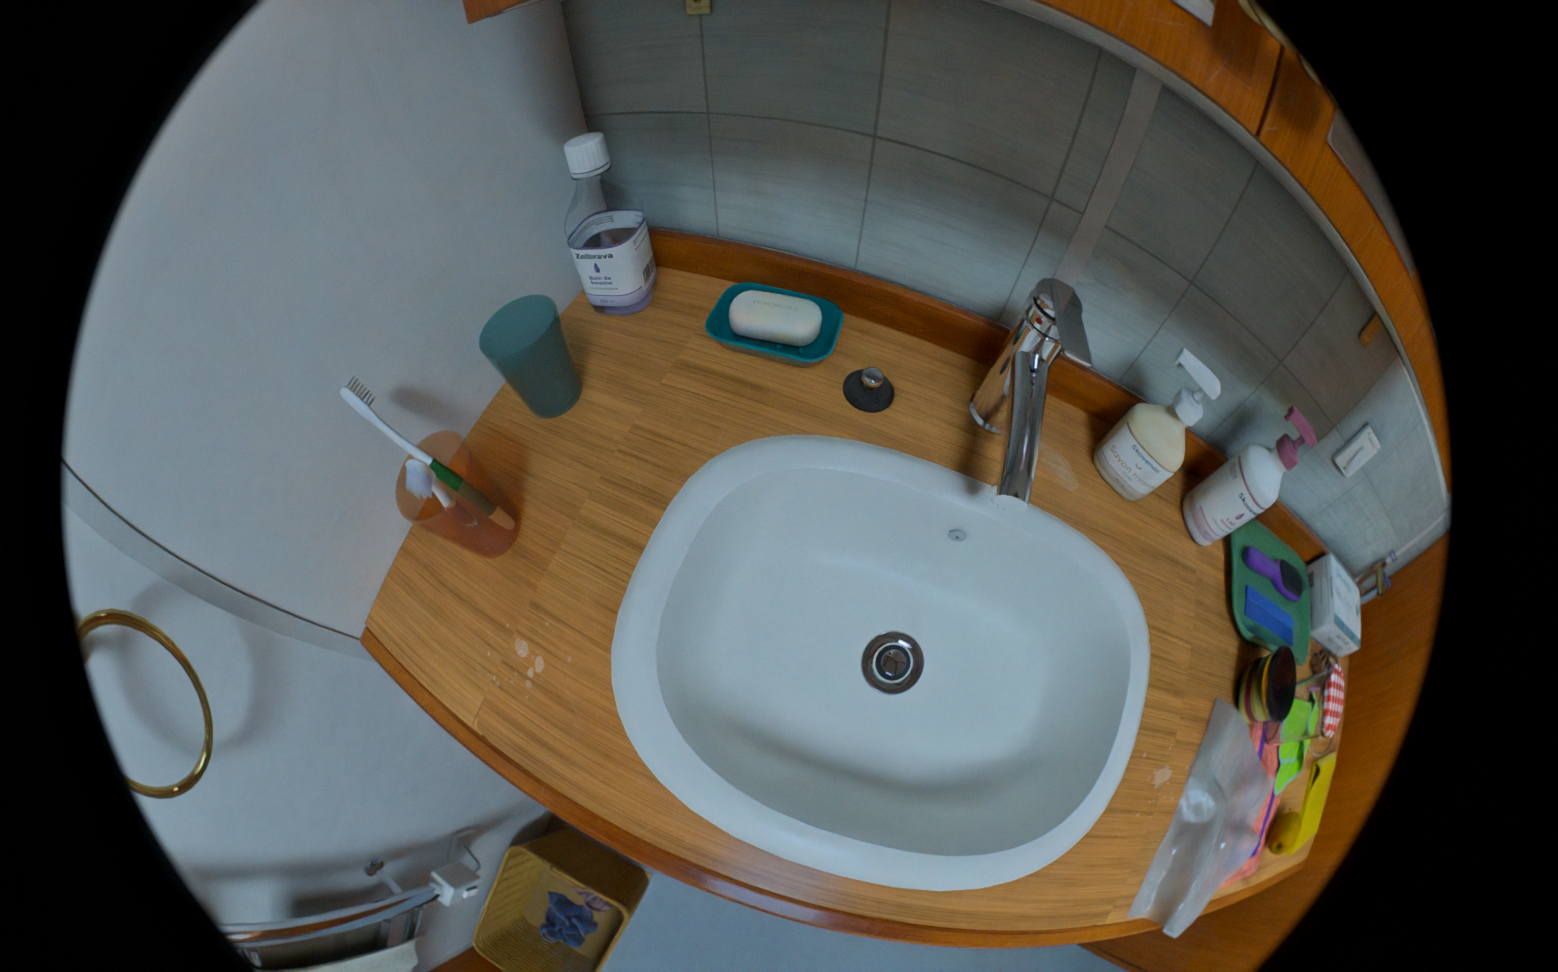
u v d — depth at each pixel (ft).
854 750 1.268
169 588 0.298
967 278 1.197
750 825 0.822
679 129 1.100
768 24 0.709
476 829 1.819
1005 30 0.499
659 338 1.463
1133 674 0.907
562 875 2.086
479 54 0.622
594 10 0.718
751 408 1.328
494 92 0.761
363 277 0.728
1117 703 0.910
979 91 0.683
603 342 1.467
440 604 1.073
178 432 0.316
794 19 0.678
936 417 1.308
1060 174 0.761
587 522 1.182
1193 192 0.539
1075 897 0.637
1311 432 0.532
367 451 0.940
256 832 0.382
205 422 0.395
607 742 0.933
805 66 0.802
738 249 1.430
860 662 1.406
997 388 1.152
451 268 0.995
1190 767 0.745
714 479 1.195
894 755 1.254
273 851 0.421
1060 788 0.896
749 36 0.756
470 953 1.643
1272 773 0.578
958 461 1.242
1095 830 0.734
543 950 2.057
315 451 0.759
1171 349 0.948
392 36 0.358
